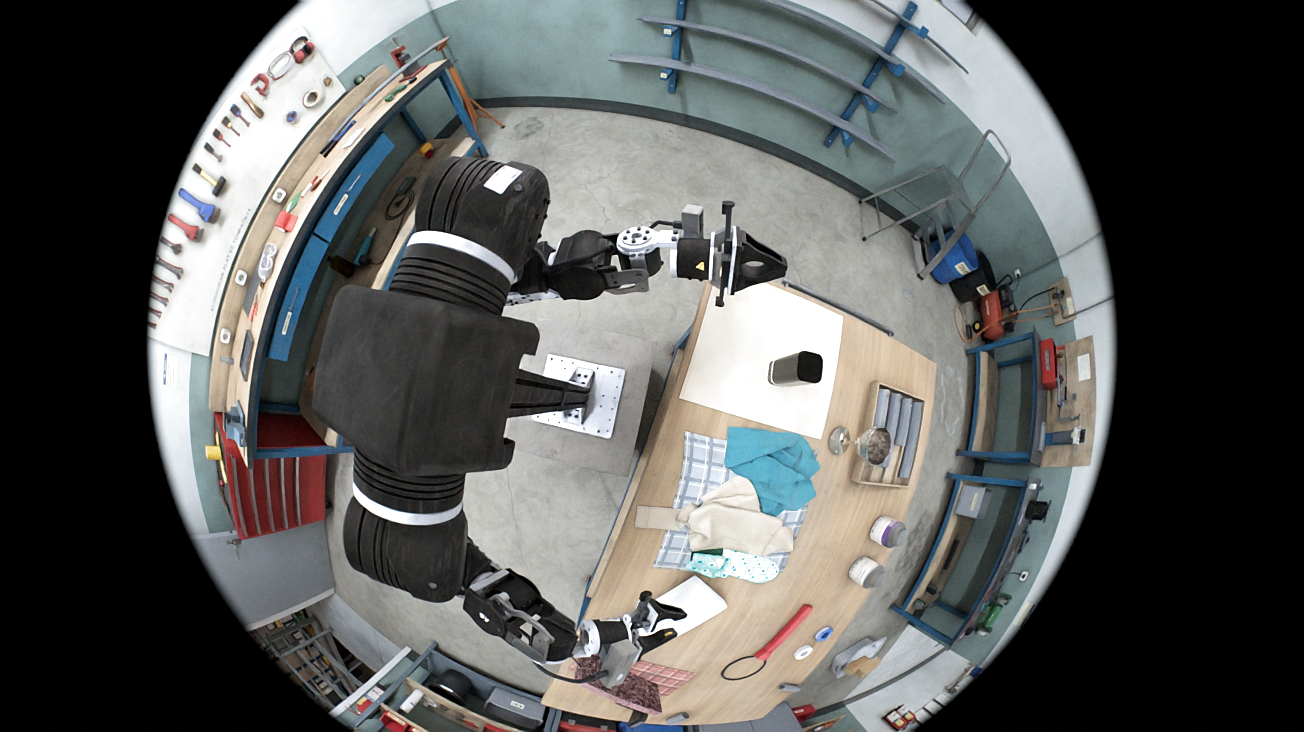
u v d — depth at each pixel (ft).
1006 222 2.373
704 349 1.799
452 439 0.493
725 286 1.247
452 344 0.460
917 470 1.586
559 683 1.211
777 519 1.527
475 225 0.580
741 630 1.366
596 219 5.017
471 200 0.557
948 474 3.825
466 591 0.768
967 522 2.987
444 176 0.550
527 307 4.676
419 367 0.398
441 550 0.467
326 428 3.529
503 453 0.763
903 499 1.540
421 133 4.666
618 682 0.599
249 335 1.559
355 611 2.960
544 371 2.882
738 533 1.533
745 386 1.752
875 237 5.085
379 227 4.392
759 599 1.432
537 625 0.694
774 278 1.126
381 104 2.444
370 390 0.380
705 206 5.094
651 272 1.244
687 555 1.530
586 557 3.851
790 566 1.486
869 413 1.666
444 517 0.516
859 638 3.006
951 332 4.633
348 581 3.239
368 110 2.459
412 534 0.446
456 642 3.189
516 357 0.761
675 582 1.490
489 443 0.666
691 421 1.716
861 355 1.796
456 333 0.466
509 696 2.430
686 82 4.349
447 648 3.097
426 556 0.433
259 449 1.633
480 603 0.724
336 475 3.921
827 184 5.356
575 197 5.131
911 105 2.281
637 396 2.868
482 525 3.921
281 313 2.014
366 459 0.426
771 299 1.870
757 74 3.573
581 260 1.144
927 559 3.386
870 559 1.367
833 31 1.879
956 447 4.018
